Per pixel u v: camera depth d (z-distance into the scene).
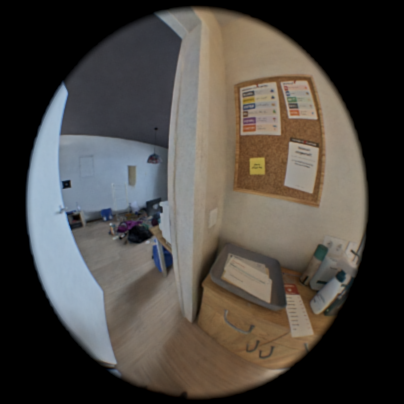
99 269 0.767
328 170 0.141
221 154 0.399
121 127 1.671
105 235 1.512
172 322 0.524
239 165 0.415
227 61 0.275
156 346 0.300
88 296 0.280
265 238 0.384
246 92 0.288
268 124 0.277
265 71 0.186
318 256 0.147
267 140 0.301
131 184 2.972
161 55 0.403
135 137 2.440
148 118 1.631
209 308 0.313
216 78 0.255
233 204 0.485
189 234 0.294
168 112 1.539
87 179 1.624
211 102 0.261
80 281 0.272
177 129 0.257
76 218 1.398
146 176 3.450
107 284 0.646
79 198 1.469
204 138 0.246
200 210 0.295
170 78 0.751
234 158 0.437
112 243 1.358
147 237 1.692
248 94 0.286
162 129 2.245
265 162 0.330
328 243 0.153
